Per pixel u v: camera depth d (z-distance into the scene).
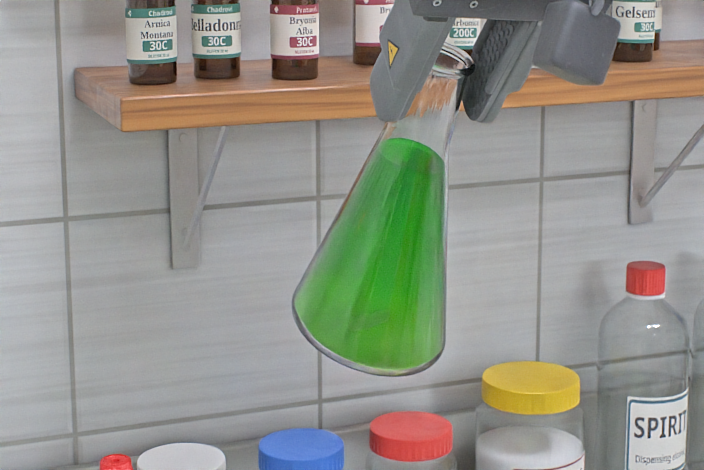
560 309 1.224
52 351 1.069
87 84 0.986
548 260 1.211
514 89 0.688
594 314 1.237
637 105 1.210
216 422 1.127
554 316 1.223
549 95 0.991
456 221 1.173
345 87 0.935
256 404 1.137
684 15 1.217
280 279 1.125
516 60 0.672
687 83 1.030
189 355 1.109
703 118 1.242
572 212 1.211
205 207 1.092
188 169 1.077
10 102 1.025
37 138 1.037
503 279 1.198
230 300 1.113
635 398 1.142
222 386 1.123
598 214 1.221
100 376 1.086
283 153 1.108
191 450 1.057
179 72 1.004
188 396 1.115
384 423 1.109
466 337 1.195
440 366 1.191
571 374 1.133
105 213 1.065
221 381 1.122
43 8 1.022
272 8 0.954
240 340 1.122
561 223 1.209
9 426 1.067
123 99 0.883
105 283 1.074
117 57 1.048
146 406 1.104
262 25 1.083
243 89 0.915
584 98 1.001
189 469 1.022
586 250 1.223
